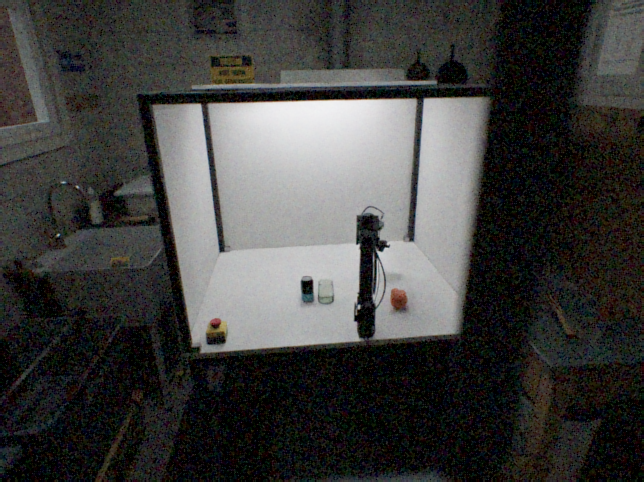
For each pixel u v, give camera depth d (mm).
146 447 2029
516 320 282
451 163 1781
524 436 1618
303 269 2055
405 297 1659
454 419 337
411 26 2773
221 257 2215
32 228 2018
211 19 2709
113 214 2672
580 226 218
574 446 1507
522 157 257
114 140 2896
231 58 2756
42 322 1827
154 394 2355
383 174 2237
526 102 245
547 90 236
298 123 2090
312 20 2712
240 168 2146
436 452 1972
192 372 1472
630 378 1318
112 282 1931
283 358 1490
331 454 1972
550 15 228
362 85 1866
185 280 1512
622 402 1710
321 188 2231
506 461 1716
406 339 1502
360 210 2302
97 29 2633
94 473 1569
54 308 2168
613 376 1309
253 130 2081
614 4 1655
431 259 2098
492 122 248
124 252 2485
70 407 1384
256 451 1991
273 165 2158
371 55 2821
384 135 2158
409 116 2134
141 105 1116
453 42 2832
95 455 1569
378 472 1877
